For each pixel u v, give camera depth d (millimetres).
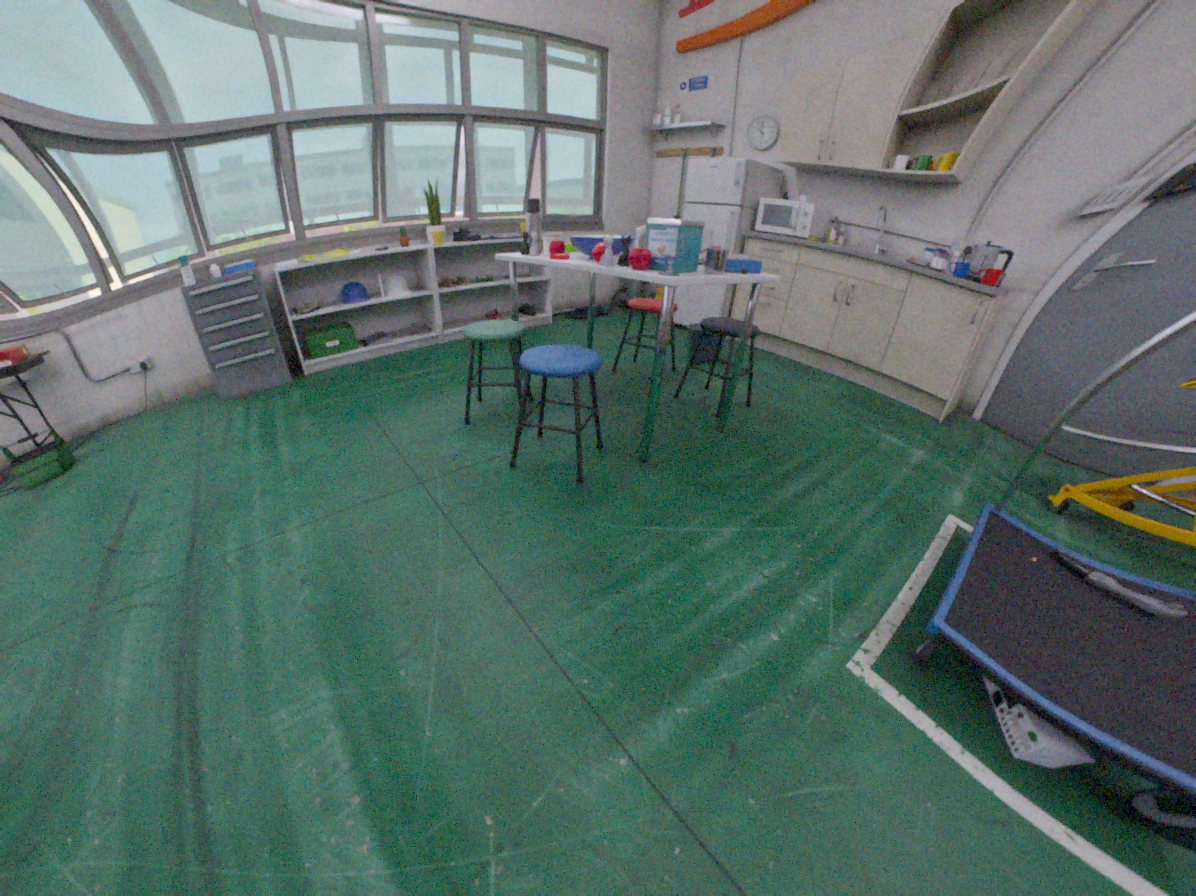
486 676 947
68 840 585
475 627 1059
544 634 1038
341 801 723
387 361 2890
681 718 851
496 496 1515
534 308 3520
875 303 2170
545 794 741
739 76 2424
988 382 2032
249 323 2308
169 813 659
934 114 1615
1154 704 582
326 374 2738
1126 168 1400
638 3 2459
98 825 611
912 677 867
